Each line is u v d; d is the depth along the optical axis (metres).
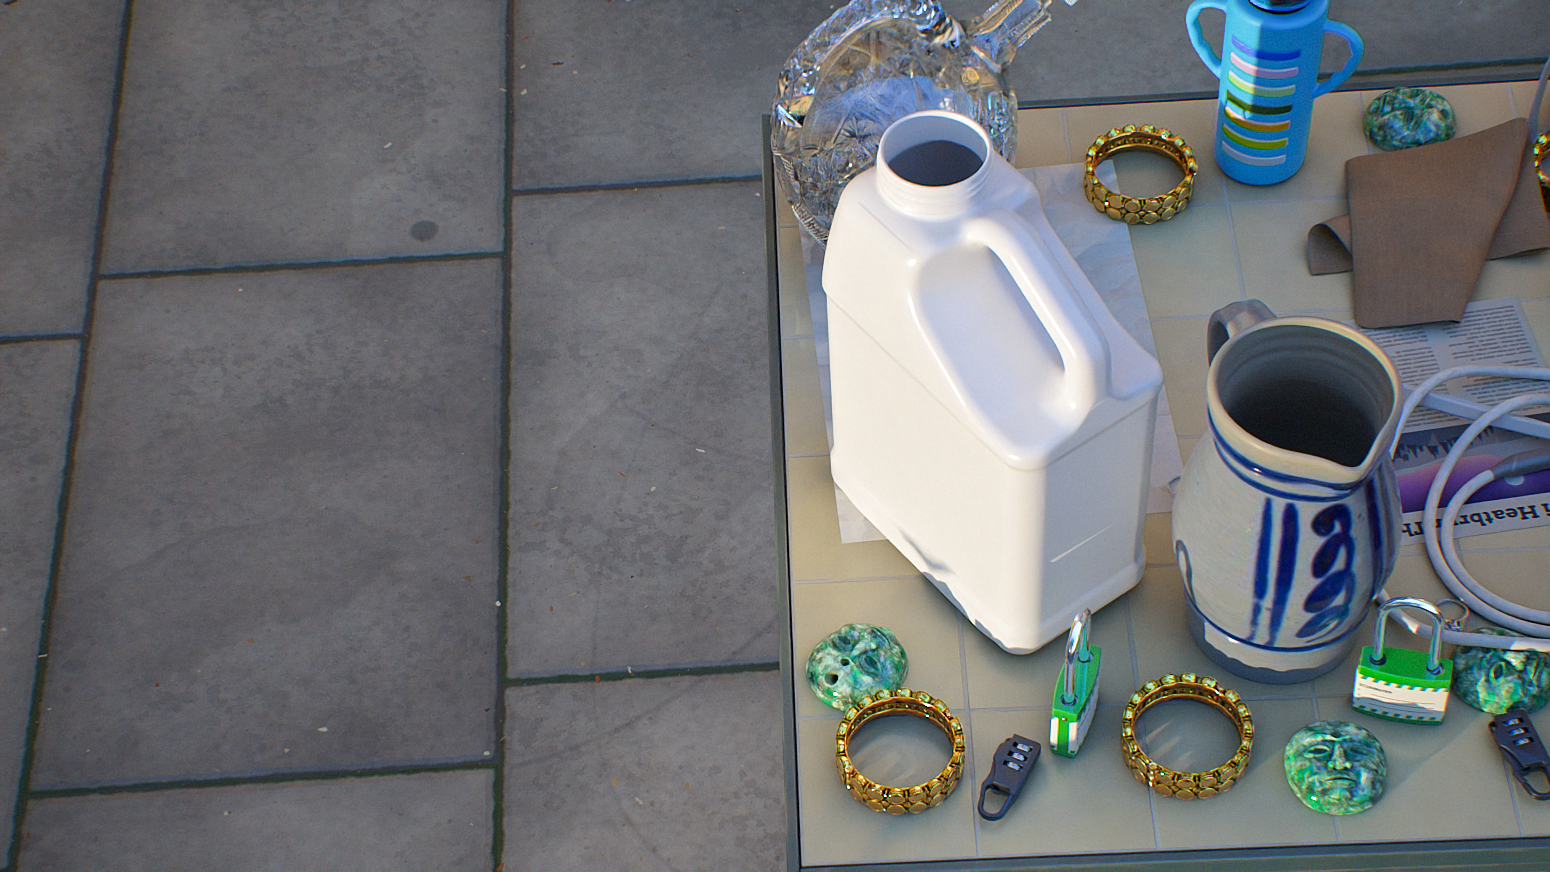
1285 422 1.693
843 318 1.675
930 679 1.721
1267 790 1.664
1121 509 1.678
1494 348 1.862
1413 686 1.662
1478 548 1.765
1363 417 1.637
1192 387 1.853
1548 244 1.904
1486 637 1.691
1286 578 1.618
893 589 1.763
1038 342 1.612
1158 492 1.801
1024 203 1.608
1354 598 1.639
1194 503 1.639
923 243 1.588
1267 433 1.703
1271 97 1.896
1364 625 1.733
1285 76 1.882
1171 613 1.744
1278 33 1.854
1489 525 1.775
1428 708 1.675
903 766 1.683
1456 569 1.748
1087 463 1.620
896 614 1.751
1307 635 1.658
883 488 1.749
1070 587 1.699
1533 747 1.662
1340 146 1.980
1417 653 1.667
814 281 1.923
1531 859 1.642
